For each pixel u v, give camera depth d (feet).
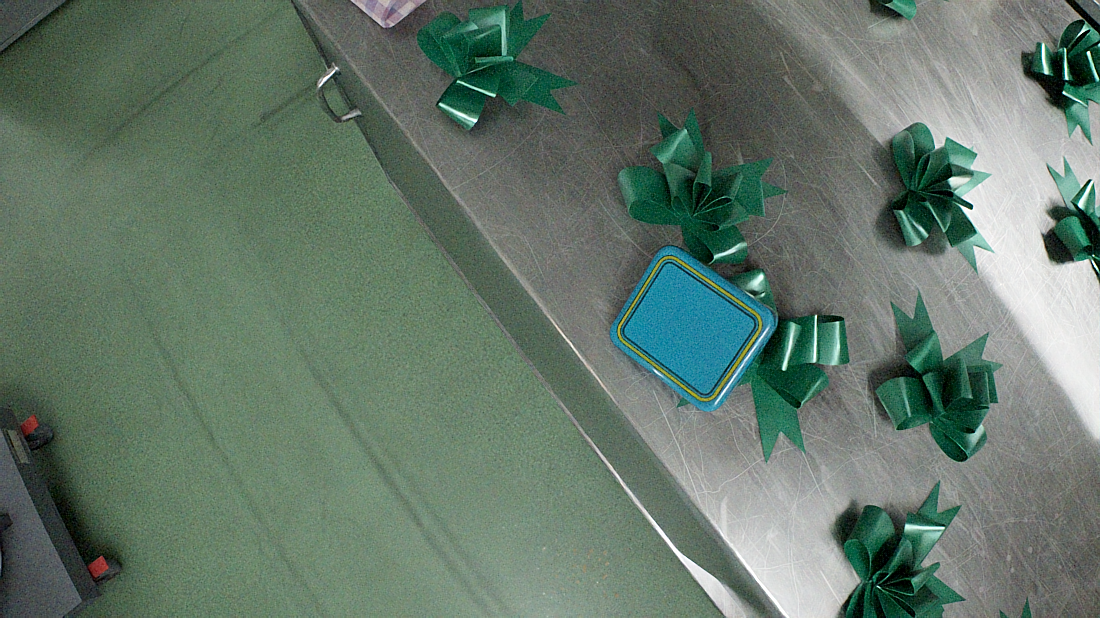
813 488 1.469
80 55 5.220
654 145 1.571
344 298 4.633
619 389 1.529
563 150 1.664
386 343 4.557
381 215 4.768
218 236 4.756
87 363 4.545
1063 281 1.574
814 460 1.484
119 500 4.308
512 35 1.739
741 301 1.349
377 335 4.570
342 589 4.182
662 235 1.611
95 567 3.846
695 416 1.513
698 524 2.107
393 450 4.393
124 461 4.375
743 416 1.511
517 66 1.672
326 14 1.778
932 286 1.575
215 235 4.758
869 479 1.470
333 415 4.449
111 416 4.451
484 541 4.254
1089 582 1.383
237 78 5.074
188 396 4.484
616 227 1.617
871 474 1.472
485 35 1.572
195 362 4.540
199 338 4.580
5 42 5.058
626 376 1.536
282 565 4.217
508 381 4.490
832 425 1.501
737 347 1.353
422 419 4.439
